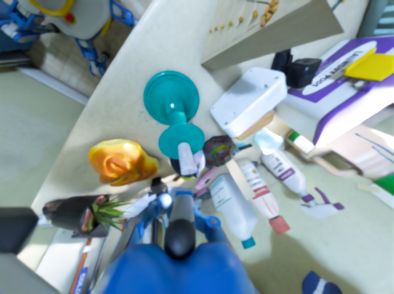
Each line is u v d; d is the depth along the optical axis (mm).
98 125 181
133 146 215
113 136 203
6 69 523
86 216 254
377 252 248
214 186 472
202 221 112
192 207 80
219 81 190
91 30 456
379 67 129
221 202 418
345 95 150
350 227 292
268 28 62
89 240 391
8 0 467
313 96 180
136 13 625
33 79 602
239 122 165
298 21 52
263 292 334
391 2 144
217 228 101
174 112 132
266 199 315
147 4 613
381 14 158
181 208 73
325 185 364
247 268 387
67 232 377
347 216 304
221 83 194
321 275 284
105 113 172
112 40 673
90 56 537
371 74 131
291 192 415
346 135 265
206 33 139
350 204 311
